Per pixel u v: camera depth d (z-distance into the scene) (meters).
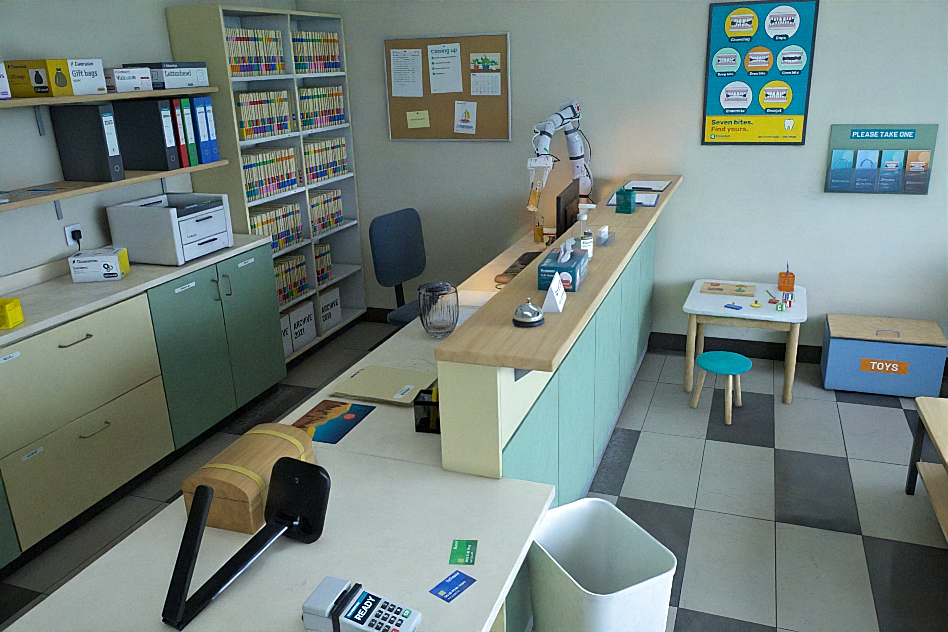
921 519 2.926
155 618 1.460
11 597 2.664
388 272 3.968
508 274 3.576
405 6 4.583
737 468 3.329
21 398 2.688
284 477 1.705
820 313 4.310
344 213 5.153
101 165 3.209
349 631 1.315
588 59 4.313
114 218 3.446
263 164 4.150
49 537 2.928
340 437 2.140
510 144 4.626
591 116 4.407
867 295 4.194
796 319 3.737
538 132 4.061
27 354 2.696
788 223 4.219
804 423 3.707
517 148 4.619
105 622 1.454
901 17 3.741
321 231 4.755
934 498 2.785
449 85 4.628
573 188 3.643
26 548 2.757
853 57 3.864
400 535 1.690
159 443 3.349
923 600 2.499
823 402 3.920
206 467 1.751
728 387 3.683
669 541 2.846
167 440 3.394
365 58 4.776
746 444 3.529
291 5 4.786
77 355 2.899
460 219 4.896
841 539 2.824
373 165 4.990
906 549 2.755
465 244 4.939
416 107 4.747
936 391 3.864
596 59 4.298
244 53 3.923
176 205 3.751
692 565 2.709
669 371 4.367
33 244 3.208
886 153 3.925
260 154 4.113
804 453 3.433
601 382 3.161
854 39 3.838
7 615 2.576
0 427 2.621
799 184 4.137
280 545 1.670
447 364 1.850
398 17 4.619
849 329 3.995
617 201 3.359
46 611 1.489
